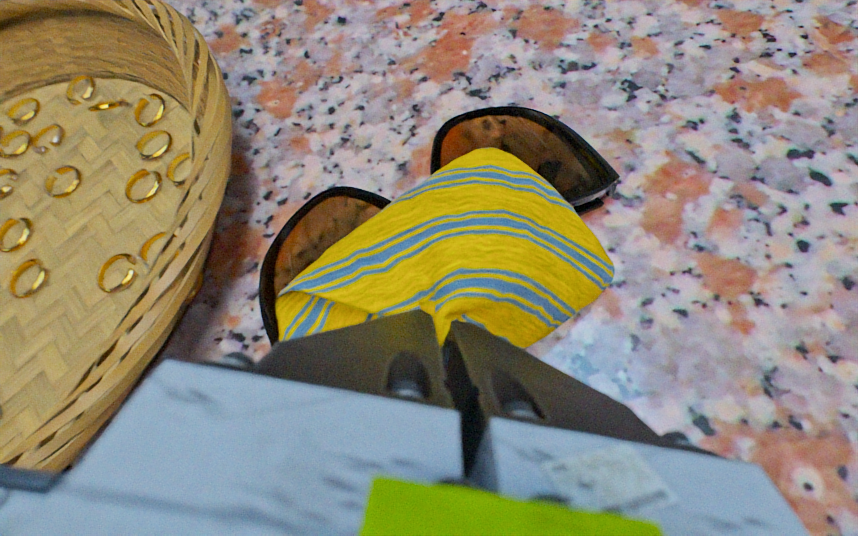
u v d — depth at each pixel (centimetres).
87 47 27.6
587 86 22.3
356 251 14.4
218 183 17.9
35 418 19.5
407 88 24.2
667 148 20.1
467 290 12.0
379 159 22.5
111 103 25.6
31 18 27.3
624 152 20.4
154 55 25.7
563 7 24.8
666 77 21.7
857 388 15.1
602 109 21.5
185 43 23.4
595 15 24.1
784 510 6.3
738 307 16.8
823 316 16.2
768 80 20.7
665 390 16.1
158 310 15.9
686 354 16.5
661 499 6.0
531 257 13.4
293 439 5.7
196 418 5.6
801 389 15.4
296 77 26.0
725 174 19.1
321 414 6.1
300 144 23.8
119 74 27.9
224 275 21.2
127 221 23.3
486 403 7.5
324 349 8.4
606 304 17.7
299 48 27.0
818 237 17.4
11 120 27.7
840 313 16.2
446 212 13.8
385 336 9.9
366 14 27.3
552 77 22.9
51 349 20.8
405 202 14.6
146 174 24.3
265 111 25.3
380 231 14.4
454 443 6.1
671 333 16.8
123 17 25.9
